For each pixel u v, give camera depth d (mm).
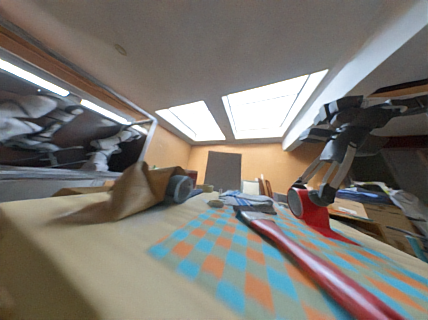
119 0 953
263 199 309
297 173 2759
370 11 890
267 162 3119
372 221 1124
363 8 877
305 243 156
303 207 246
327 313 77
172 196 245
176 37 1102
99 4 996
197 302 70
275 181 2872
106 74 1646
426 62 942
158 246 110
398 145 2292
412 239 1014
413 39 761
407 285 118
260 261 108
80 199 239
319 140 276
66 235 121
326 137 264
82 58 1473
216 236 140
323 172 2587
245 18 936
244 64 1257
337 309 80
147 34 1117
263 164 3140
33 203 205
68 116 970
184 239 126
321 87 1431
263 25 963
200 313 66
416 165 2293
